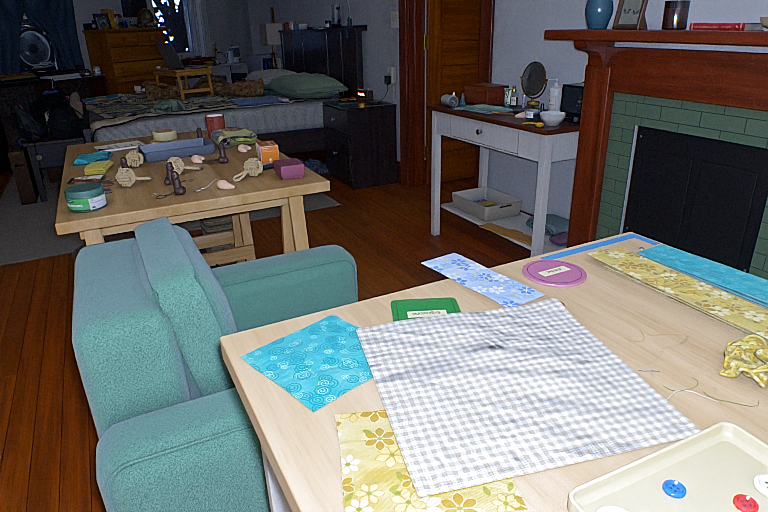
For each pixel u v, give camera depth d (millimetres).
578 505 356
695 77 1710
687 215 1891
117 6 6379
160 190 1611
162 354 884
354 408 481
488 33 3065
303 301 1460
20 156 3989
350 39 4497
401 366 536
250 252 2577
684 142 1846
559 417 459
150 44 6253
